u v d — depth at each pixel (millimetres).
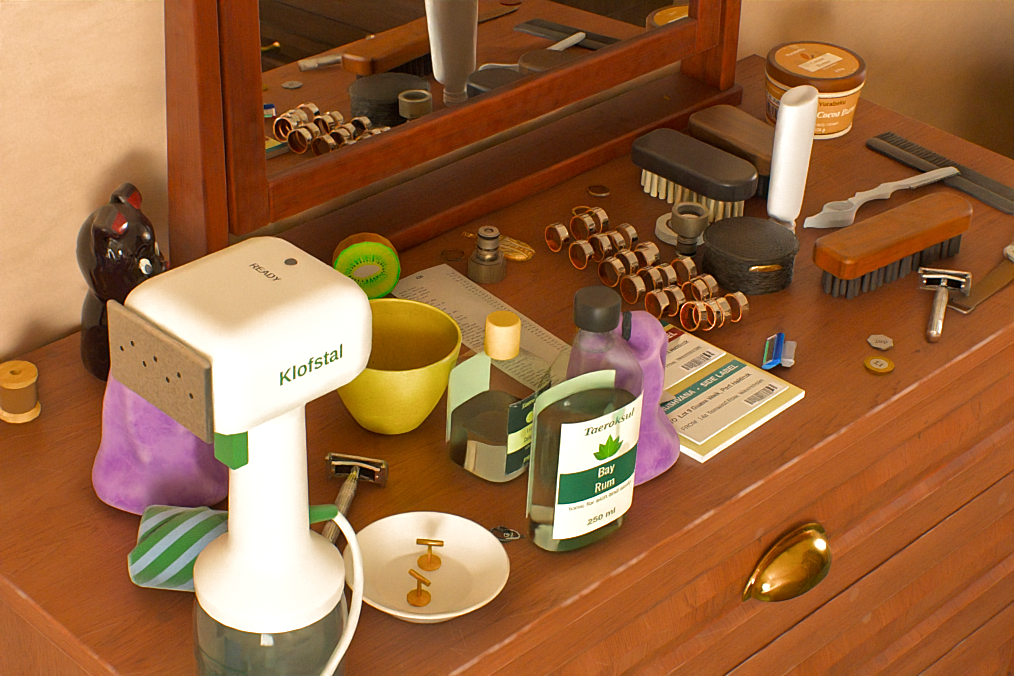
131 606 1281
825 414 1508
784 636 1593
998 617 1922
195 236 1533
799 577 1513
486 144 1855
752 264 1639
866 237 1654
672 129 1894
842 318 1629
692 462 1447
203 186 1501
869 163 1871
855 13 2225
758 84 2009
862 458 1563
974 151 1903
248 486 1133
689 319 1616
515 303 1624
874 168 1862
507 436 1384
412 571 1281
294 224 1713
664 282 1664
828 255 1634
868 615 1715
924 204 1709
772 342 1577
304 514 1158
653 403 1398
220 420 1043
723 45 1914
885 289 1673
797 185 1697
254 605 1154
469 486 1409
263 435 1113
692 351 1556
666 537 1370
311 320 1057
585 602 1322
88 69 1484
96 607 1279
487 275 1644
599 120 1870
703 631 1505
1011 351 1685
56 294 1552
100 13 1471
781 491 1486
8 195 1479
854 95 1898
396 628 1276
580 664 1388
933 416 1626
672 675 1482
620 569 1339
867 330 1615
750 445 1469
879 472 1606
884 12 2269
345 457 1398
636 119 1875
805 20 2158
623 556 1350
